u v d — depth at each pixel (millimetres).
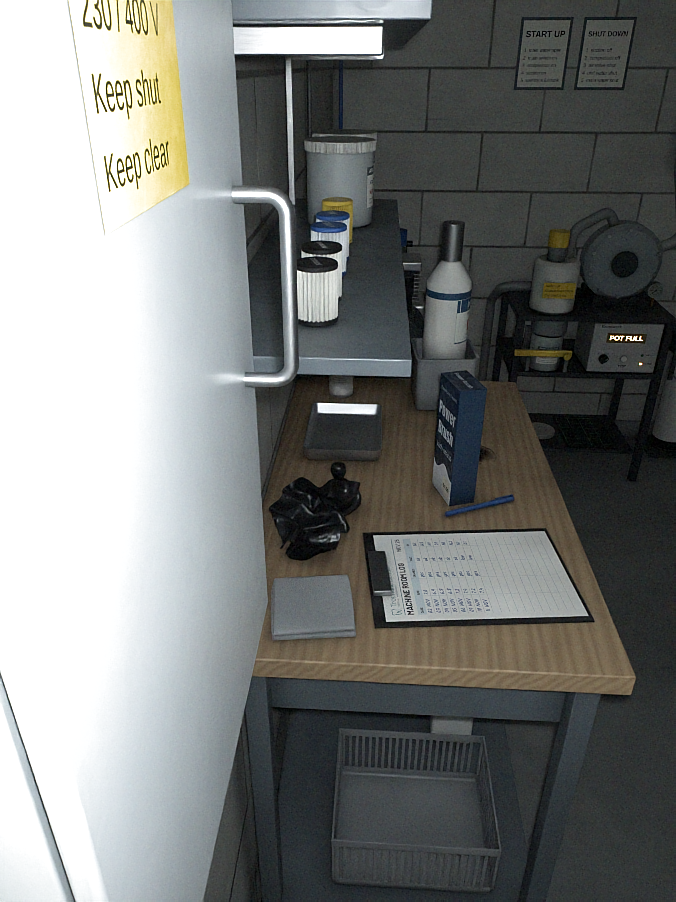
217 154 372
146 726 281
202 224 345
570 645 966
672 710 1948
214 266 373
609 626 998
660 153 2769
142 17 250
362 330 798
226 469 420
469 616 1012
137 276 254
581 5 2548
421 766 1481
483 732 1600
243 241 450
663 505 2853
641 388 3259
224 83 383
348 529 1197
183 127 306
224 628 429
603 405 3313
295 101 1579
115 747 247
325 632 976
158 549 290
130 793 264
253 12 578
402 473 1372
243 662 499
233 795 1083
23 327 173
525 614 1015
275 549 1157
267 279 988
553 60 2636
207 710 389
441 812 1426
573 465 3138
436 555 1137
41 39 178
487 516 1241
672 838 1626
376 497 1296
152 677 287
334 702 1056
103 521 229
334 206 1145
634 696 1992
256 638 554
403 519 1233
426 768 1518
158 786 300
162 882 311
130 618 258
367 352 737
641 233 2648
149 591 280
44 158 181
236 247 429
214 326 377
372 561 1108
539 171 2830
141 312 260
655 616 2280
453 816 1418
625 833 1637
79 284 205
